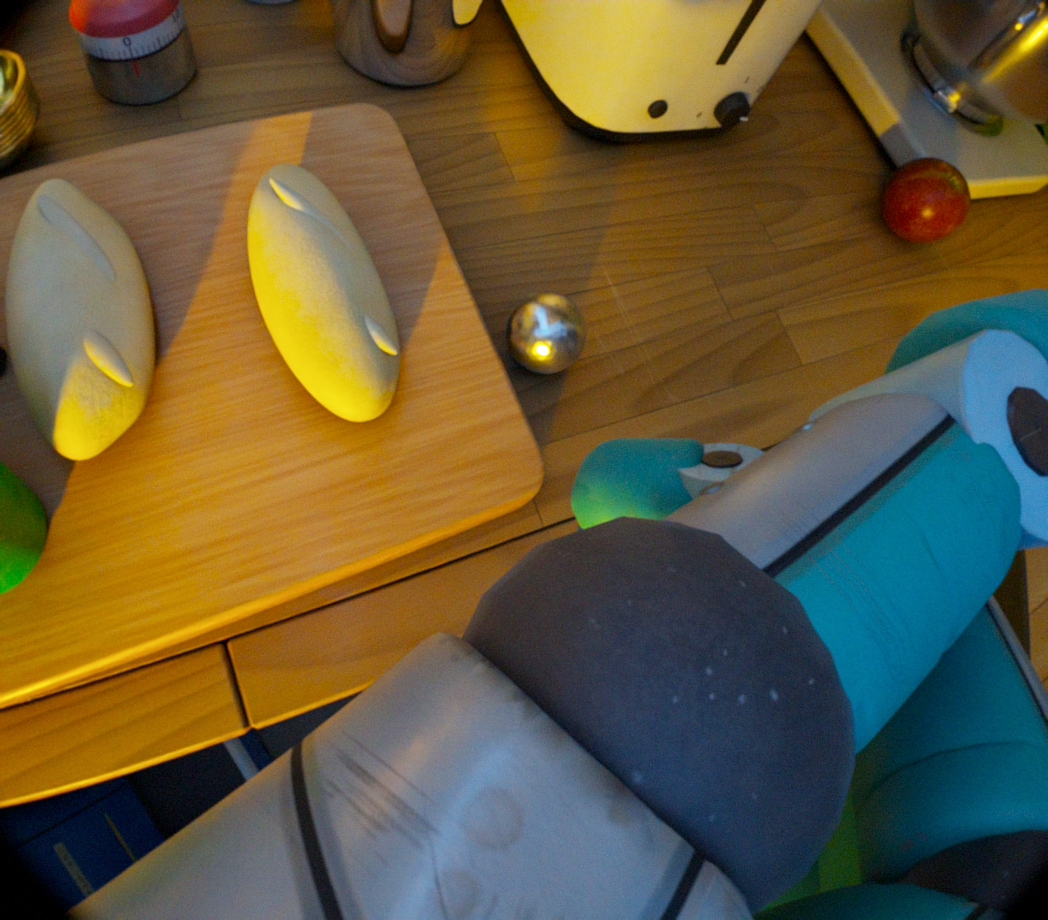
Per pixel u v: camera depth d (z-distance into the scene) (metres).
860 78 0.461
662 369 0.343
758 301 0.379
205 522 0.234
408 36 0.319
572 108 0.365
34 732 0.209
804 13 0.319
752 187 0.413
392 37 0.319
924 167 0.396
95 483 0.227
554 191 0.363
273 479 0.247
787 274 0.394
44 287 0.204
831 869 0.061
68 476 0.225
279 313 0.233
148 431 0.239
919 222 0.405
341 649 0.253
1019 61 0.375
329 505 0.250
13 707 0.211
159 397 0.244
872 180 0.457
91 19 0.253
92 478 0.227
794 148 0.441
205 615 0.224
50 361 0.200
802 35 0.503
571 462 0.309
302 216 0.243
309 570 0.240
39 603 0.208
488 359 0.291
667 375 0.342
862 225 0.434
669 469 0.100
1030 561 1.588
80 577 0.215
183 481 0.237
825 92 0.481
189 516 0.233
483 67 0.382
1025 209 0.521
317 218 0.247
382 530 0.252
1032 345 0.051
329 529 0.247
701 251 0.380
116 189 0.267
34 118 0.262
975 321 0.056
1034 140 0.512
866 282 0.414
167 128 0.308
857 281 0.412
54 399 0.200
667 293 0.361
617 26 0.306
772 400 0.357
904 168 0.408
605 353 0.336
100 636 0.211
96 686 0.222
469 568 0.278
